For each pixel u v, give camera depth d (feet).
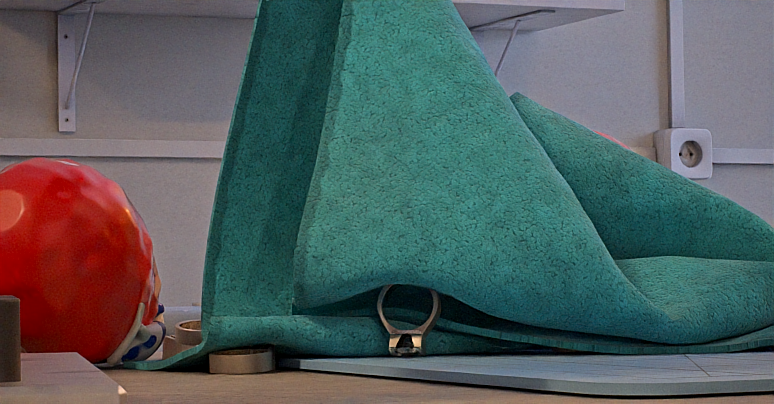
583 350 2.220
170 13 8.831
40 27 8.693
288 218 2.445
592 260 2.182
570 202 2.226
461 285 2.187
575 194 2.384
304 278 2.202
